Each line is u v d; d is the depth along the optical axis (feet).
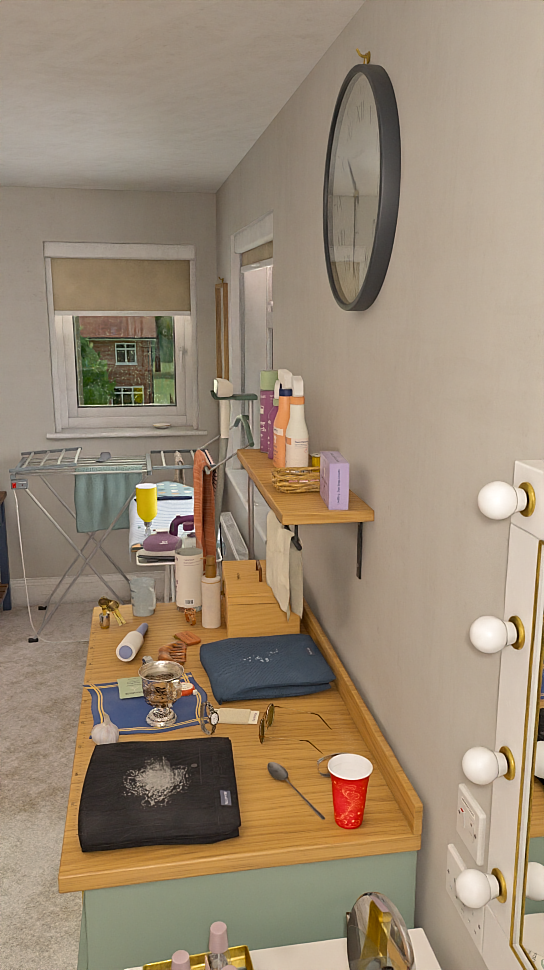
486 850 3.969
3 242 14.614
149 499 10.355
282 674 6.331
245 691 6.190
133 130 9.579
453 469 4.186
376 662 5.709
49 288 15.042
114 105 8.365
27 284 14.841
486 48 3.659
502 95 3.516
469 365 3.941
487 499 3.022
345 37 5.941
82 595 16.285
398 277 4.941
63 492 15.810
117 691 6.370
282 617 7.322
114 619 7.798
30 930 7.916
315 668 6.428
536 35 3.220
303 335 7.754
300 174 7.631
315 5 5.520
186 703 6.176
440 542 4.404
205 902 4.579
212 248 15.264
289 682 6.233
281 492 6.103
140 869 4.422
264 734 5.698
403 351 4.895
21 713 11.971
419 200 4.544
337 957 4.417
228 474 13.618
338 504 5.594
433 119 4.303
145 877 4.439
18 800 9.918
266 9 5.598
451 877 4.365
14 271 14.754
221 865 4.506
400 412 4.990
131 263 15.233
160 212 14.960
